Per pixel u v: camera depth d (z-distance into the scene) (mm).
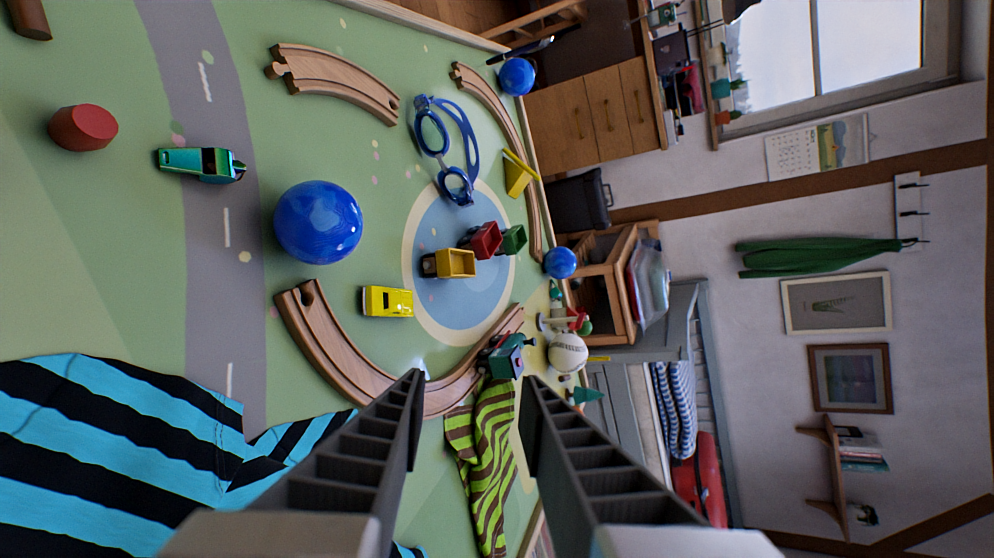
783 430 2895
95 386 243
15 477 214
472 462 547
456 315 594
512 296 767
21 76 238
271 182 363
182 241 295
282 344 352
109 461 240
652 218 2802
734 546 74
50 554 221
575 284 2260
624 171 2782
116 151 269
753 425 2963
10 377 218
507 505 650
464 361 582
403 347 486
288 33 400
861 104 2387
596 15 2571
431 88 615
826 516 2964
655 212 2784
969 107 2101
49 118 245
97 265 253
